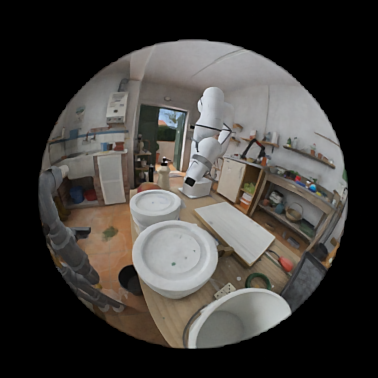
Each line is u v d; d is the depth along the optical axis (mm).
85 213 1173
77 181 1403
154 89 2093
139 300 518
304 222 1208
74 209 1149
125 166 1403
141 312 430
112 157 1253
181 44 537
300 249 1052
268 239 300
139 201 228
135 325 304
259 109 1681
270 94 1308
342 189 544
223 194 2295
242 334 66
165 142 4837
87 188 1586
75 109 755
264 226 1570
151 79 1758
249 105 1850
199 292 167
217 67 1200
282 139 1472
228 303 103
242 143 2305
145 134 2841
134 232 285
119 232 1088
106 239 943
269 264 227
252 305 93
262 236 313
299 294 99
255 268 221
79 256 160
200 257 129
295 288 121
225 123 424
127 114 1430
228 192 2162
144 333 261
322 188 933
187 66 1270
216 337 71
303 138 1101
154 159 3328
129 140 1681
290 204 1527
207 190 575
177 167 3933
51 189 99
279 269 206
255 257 237
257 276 198
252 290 87
